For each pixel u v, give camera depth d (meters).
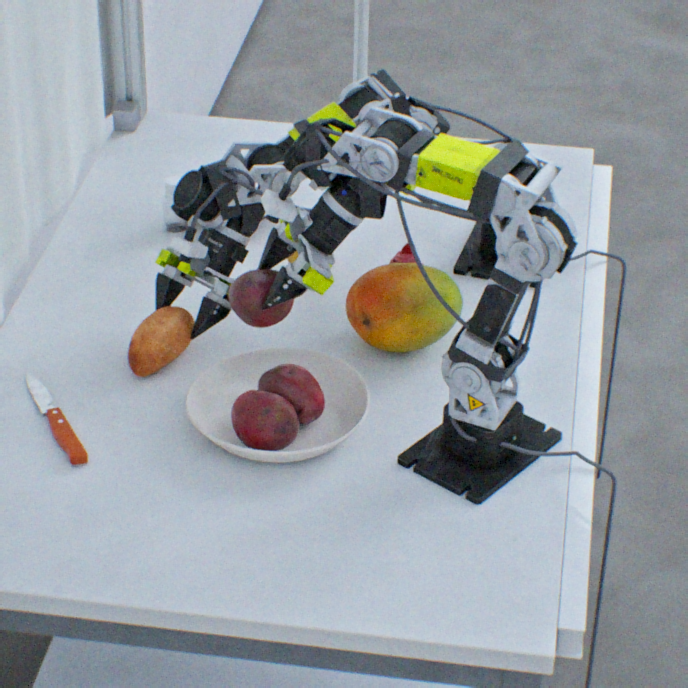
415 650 1.948
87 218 2.686
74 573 2.021
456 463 2.185
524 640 1.941
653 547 3.219
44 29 2.534
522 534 2.089
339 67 4.869
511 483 2.169
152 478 2.167
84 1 2.722
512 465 2.183
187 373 2.352
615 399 3.597
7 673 2.932
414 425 2.264
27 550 2.053
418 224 2.685
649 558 3.193
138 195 2.746
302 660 1.997
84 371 2.353
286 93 4.731
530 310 2.108
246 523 2.099
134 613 1.983
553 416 2.284
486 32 5.074
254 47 4.968
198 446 2.221
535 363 2.383
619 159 4.449
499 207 1.975
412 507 2.128
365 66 2.823
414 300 2.327
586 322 2.473
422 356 2.393
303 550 2.060
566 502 2.142
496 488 2.150
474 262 2.578
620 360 3.713
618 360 3.713
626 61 4.927
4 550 2.053
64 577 2.016
